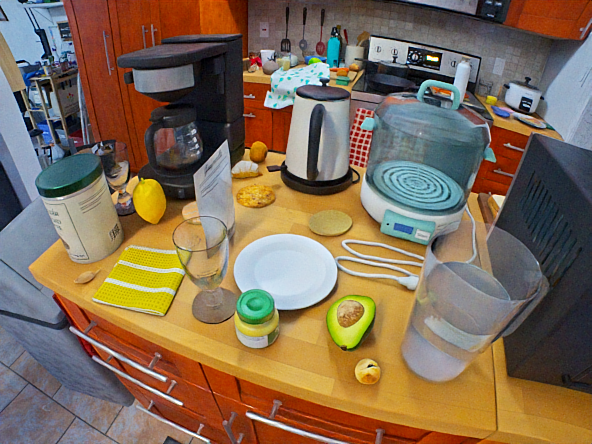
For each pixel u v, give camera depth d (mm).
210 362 418
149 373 486
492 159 524
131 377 583
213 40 613
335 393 371
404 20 1756
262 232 611
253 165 765
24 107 3021
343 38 1957
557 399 344
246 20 2033
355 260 555
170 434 1055
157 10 1586
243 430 670
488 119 1398
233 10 1831
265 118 1841
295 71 1713
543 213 370
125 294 466
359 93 1553
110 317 457
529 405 341
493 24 1509
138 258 530
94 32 1784
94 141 2578
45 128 2866
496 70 1729
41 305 690
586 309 256
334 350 420
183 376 549
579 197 288
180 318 448
